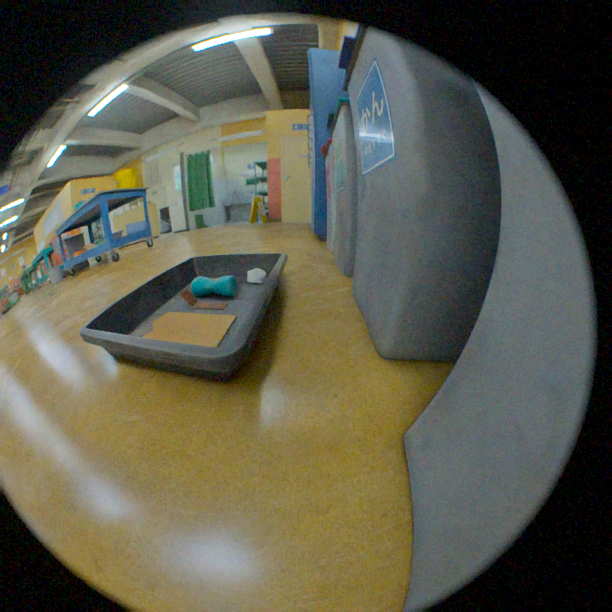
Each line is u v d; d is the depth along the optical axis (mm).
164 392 215
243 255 528
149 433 163
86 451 118
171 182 4803
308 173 2958
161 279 418
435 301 184
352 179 375
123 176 1059
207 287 411
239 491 124
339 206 546
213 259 544
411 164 109
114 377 227
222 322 337
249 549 78
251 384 232
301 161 2815
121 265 1097
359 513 99
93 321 235
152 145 3601
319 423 184
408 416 175
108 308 269
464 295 167
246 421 188
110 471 111
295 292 462
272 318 362
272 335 317
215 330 316
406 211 150
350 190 398
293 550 77
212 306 395
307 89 2294
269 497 121
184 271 509
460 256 141
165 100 1584
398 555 51
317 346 291
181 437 166
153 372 243
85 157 2404
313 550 76
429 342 222
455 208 112
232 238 1461
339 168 451
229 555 71
